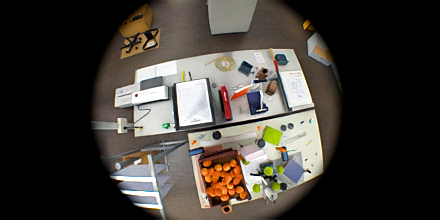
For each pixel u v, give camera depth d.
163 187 0.711
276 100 0.888
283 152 0.767
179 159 1.485
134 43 1.806
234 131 0.832
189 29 1.920
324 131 1.546
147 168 0.695
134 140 1.528
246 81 0.919
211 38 1.869
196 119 0.644
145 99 0.810
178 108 0.656
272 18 2.013
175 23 1.964
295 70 0.947
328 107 1.628
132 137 1.536
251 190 0.743
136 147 1.508
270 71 0.862
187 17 1.996
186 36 1.884
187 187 1.406
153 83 0.886
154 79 0.894
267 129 0.805
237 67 0.944
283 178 0.755
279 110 0.872
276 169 0.710
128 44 1.806
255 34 1.899
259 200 1.359
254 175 0.746
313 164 0.769
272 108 0.875
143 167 0.719
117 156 0.666
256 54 0.971
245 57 0.965
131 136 1.539
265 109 0.780
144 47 1.847
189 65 0.949
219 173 0.595
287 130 0.831
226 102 0.782
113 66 1.791
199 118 0.645
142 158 1.135
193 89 0.678
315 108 1.624
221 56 0.966
